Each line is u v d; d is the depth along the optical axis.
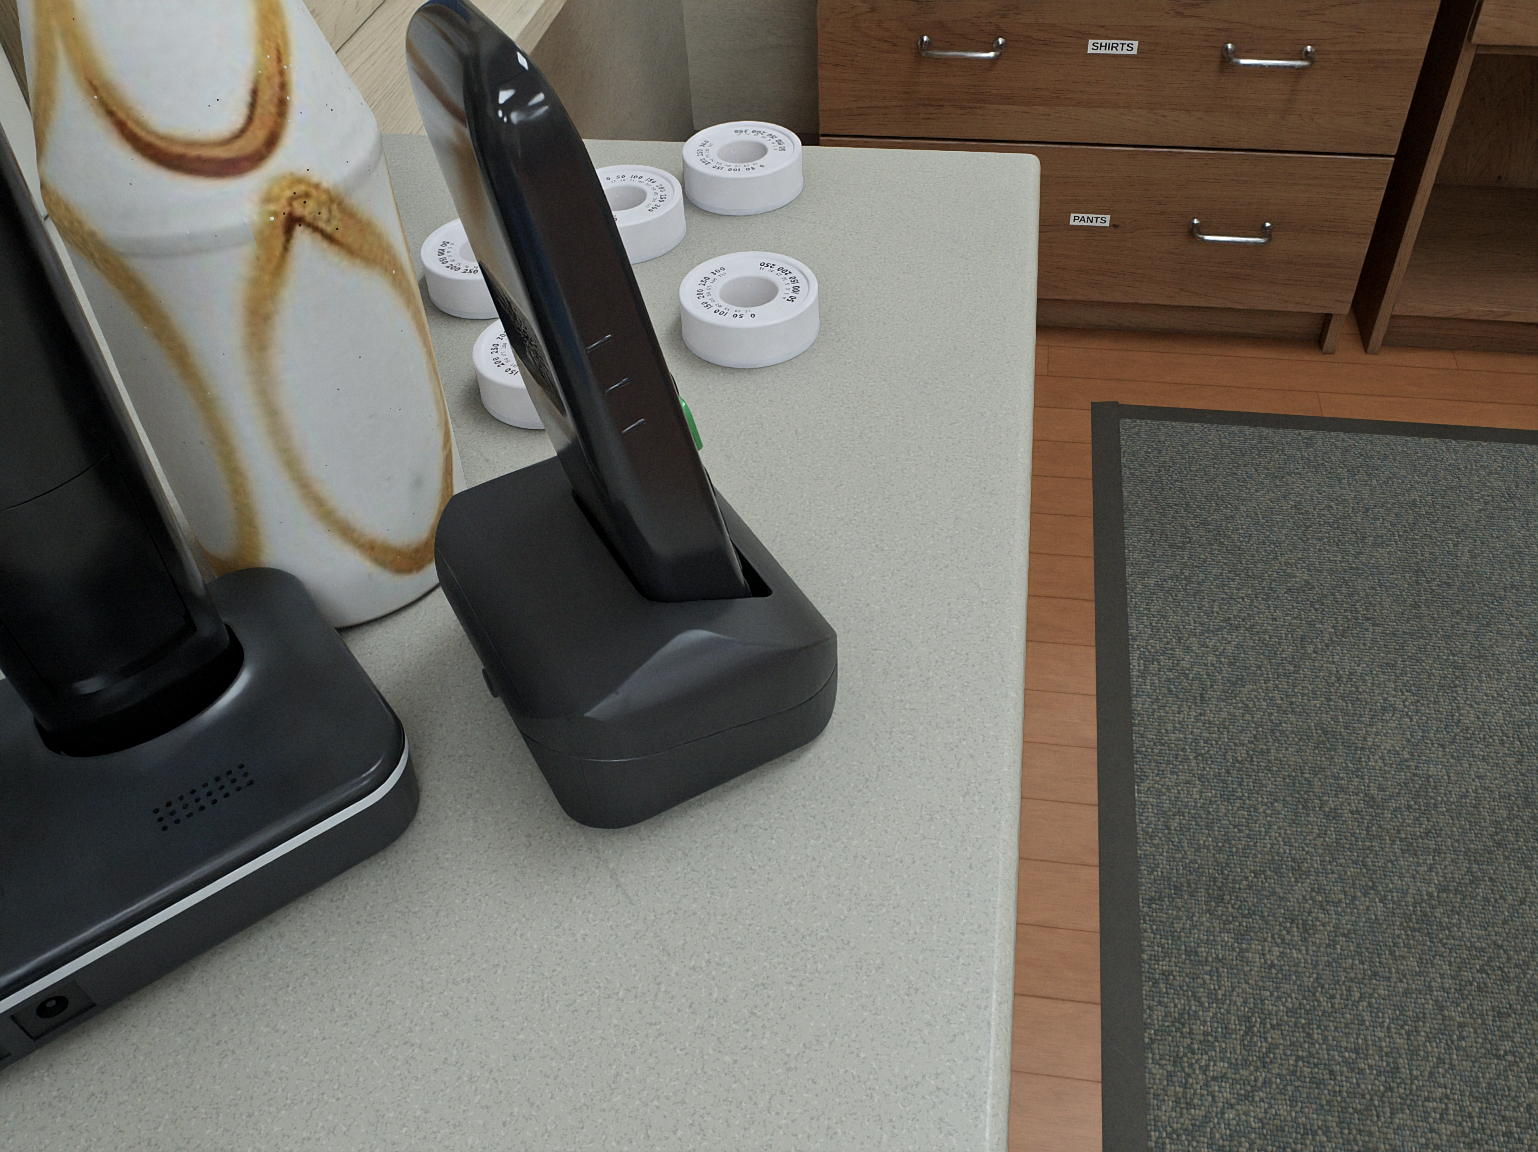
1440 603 1.567
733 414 0.425
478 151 0.217
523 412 0.419
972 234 0.498
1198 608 1.579
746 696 0.298
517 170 0.218
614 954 0.289
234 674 0.317
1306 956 1.249
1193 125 1.714
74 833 0.281
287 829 0.282
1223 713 1.464
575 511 0.321
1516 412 1.823
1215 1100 1.155
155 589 0.274
